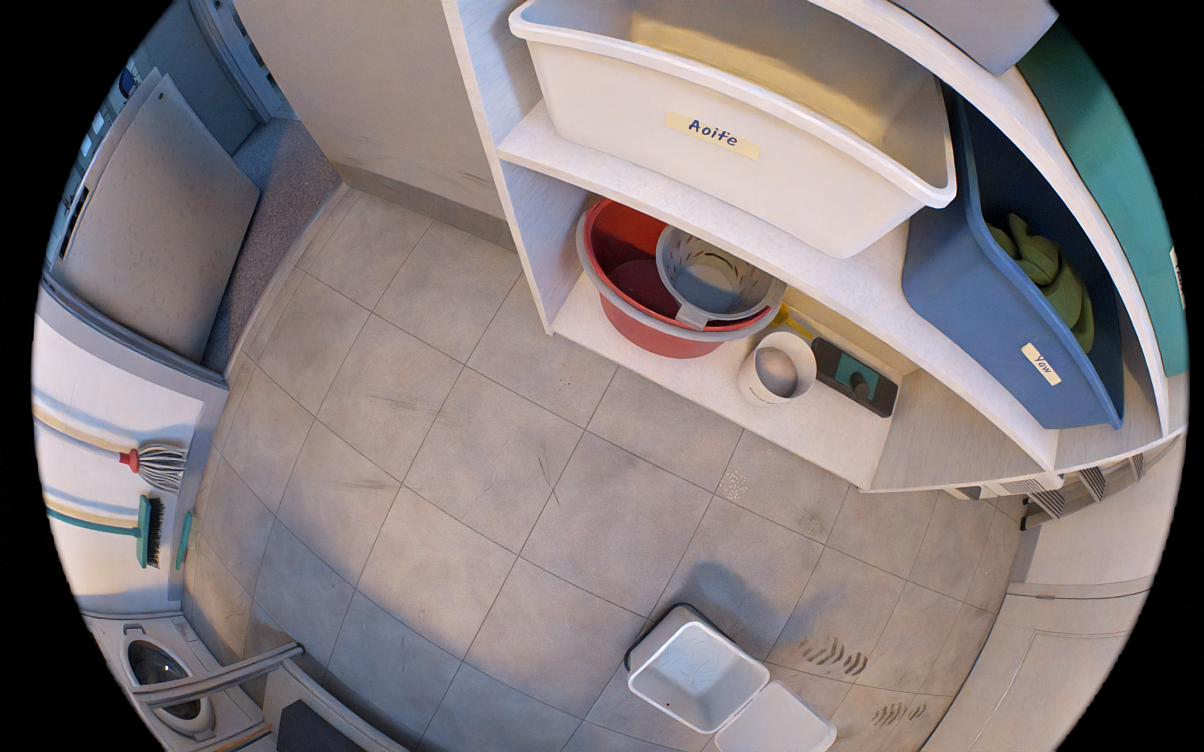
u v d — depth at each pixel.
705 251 0.848
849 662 0.879
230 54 0.791
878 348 0.966
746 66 0.462
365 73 0.575
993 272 0.260
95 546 0.332
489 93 0.362
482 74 0.333
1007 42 0.086
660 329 0.757
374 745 0.666
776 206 0.379
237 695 0.694
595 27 0.387
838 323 0.978
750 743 0.598
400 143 0.798
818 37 0.364
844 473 0.940
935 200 0.242
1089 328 0.253
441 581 0.930
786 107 0.250
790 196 0.354
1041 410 0.344
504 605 0.923
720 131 0.320
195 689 0.325
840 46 0.358
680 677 0.882
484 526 0.966
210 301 0.995
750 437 1.026
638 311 0.762
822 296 0.406
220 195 0.917
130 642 0.308
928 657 0.864
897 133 0.372
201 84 0.786
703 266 0.880
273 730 0.622
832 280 0.404
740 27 0.407
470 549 0.952
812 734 0.516
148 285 0.661
